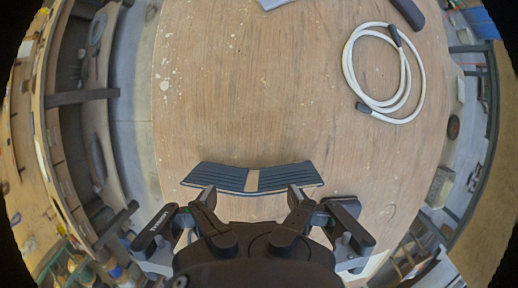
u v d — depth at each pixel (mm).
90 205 1066
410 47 169
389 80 195
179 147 246
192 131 237
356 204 238
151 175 1313
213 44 196
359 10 163
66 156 803
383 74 194
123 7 773
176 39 192
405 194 259
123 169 1323
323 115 221
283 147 239
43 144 297
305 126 228
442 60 159
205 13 179
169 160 254
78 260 551
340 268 63
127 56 968
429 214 1386
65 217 482
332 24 177
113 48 927
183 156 250
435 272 833
